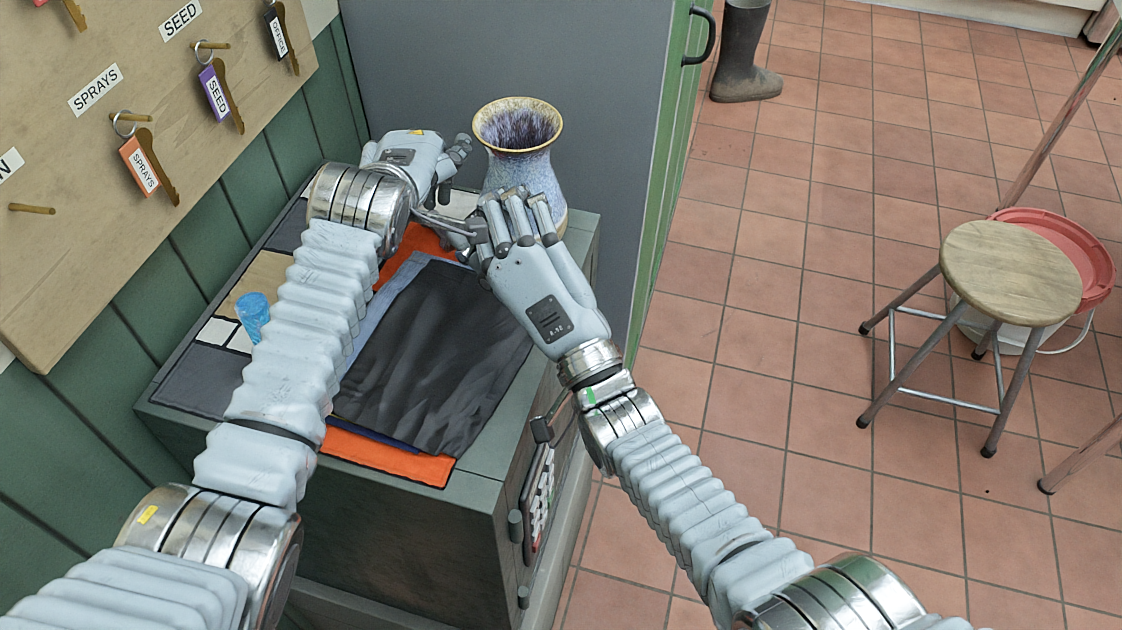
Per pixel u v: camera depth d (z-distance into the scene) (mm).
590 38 874
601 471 652
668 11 819
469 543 729
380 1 918
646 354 1814
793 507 1553
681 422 1688
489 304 786
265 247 860
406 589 957
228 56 731
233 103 738
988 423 1689
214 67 698
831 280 1980
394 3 914
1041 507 1551
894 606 370
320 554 947
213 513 391
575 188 1073
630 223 1095
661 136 1062
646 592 1435
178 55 663
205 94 711
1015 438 1663
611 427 628
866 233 2100
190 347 764
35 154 541
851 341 1844
